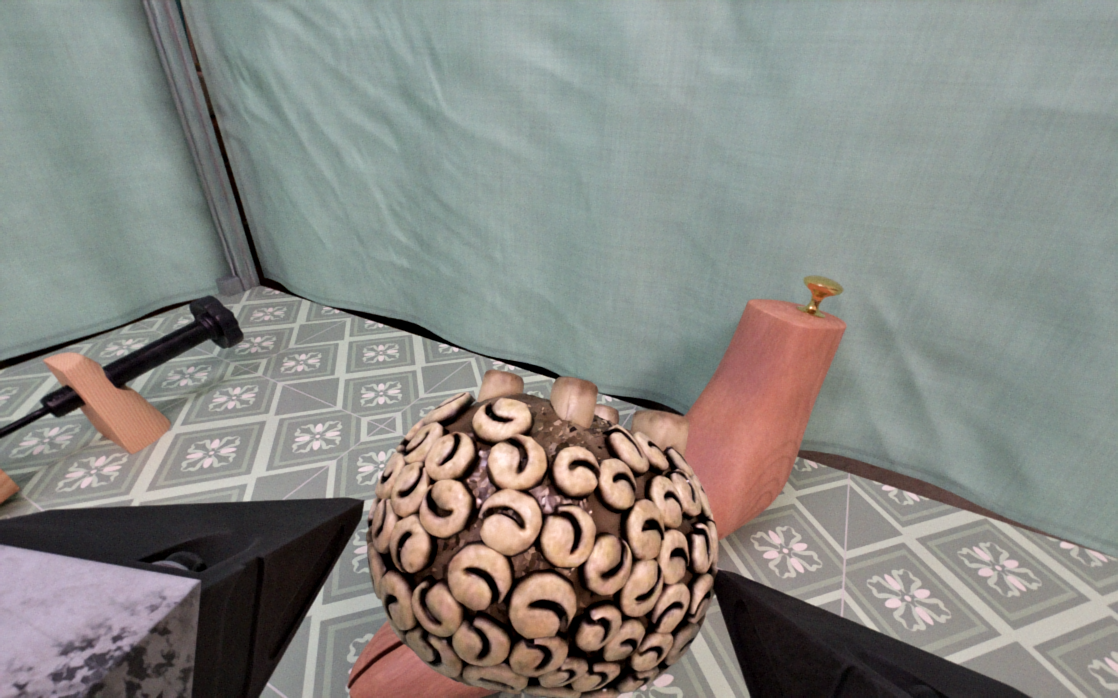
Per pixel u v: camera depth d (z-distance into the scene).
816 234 0.308
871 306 0.320
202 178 0.536
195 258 0.559
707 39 0.297
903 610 0.275
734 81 0.300
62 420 0.387
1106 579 0.296
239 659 0.073
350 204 0.495
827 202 0.298
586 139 0.351
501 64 0.356
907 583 0.289
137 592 0.053
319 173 0.489
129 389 0.365
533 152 0.380
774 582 0.287
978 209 0.278
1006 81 0.250
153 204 0.516
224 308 0.395
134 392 0.361
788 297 0.333
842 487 0.353
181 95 0.491
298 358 0.474
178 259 0.549
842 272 0.313
